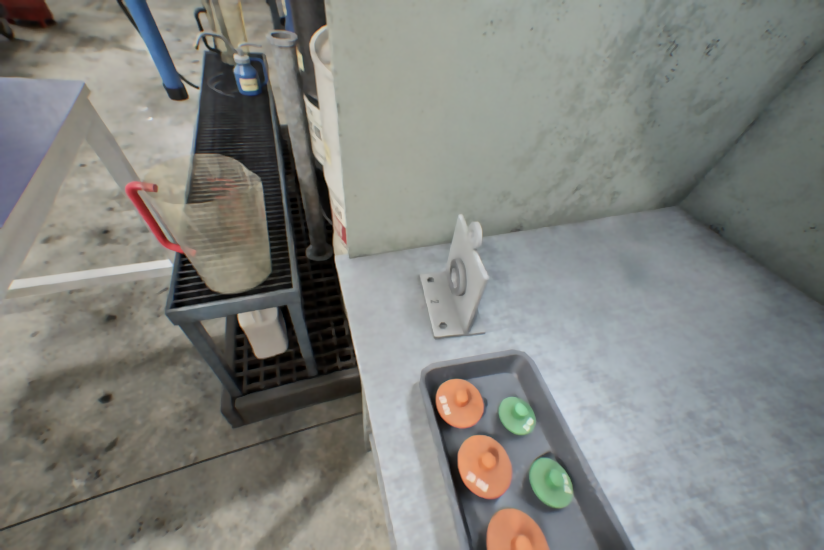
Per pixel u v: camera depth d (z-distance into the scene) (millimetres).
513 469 352
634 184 605
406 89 371
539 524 326
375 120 384
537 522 327
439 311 470
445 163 454
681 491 361
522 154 482
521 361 411
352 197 449
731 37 453
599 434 387
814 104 521
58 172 776
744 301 537
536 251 575
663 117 513
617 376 435
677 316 507
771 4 439
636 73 446
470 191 503
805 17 467
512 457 359
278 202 1053
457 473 345
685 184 648
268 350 1180
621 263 572
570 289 525
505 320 476
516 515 314
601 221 643
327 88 720
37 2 3141
